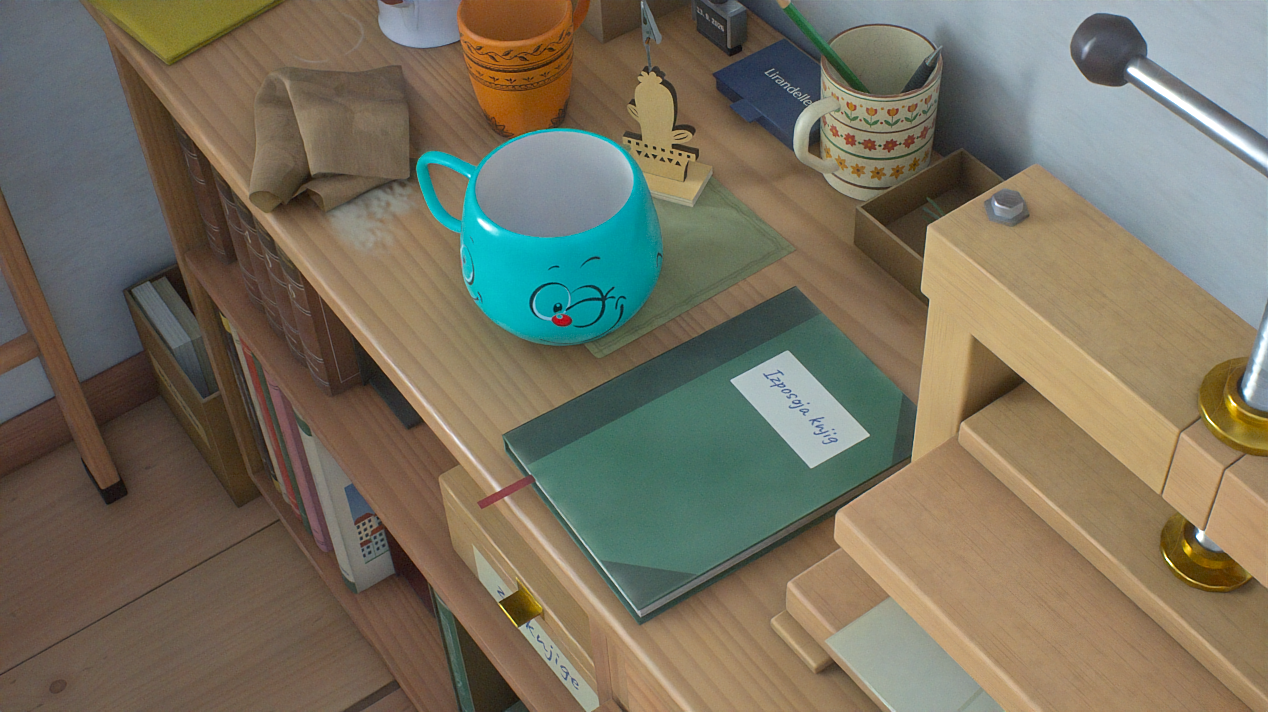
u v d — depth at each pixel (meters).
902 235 1.139
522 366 1.080
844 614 0.902
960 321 0.803
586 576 0.968
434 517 1.454
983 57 1.127
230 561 1.977
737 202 1.171
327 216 1.184
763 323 1.073
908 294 1.106
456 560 1.423
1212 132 0.645
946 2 1.133
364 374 1.550
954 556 0.804
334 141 1.178
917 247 1.131
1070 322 0.744
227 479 1.990
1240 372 0.704
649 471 0.997
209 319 1.767
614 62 1.284
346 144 1.181
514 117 1.206
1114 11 0.999
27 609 1.941
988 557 0.802
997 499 0.825
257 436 1.882
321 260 1.154
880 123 1.110
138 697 1.855
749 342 1.062
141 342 2.082
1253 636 0.745
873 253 1.123
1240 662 0.736
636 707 1.065
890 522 0.819
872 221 1.105
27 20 1.747
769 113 1.212
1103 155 1.070
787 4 1.099
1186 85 0.656
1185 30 0.956
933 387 0.864
